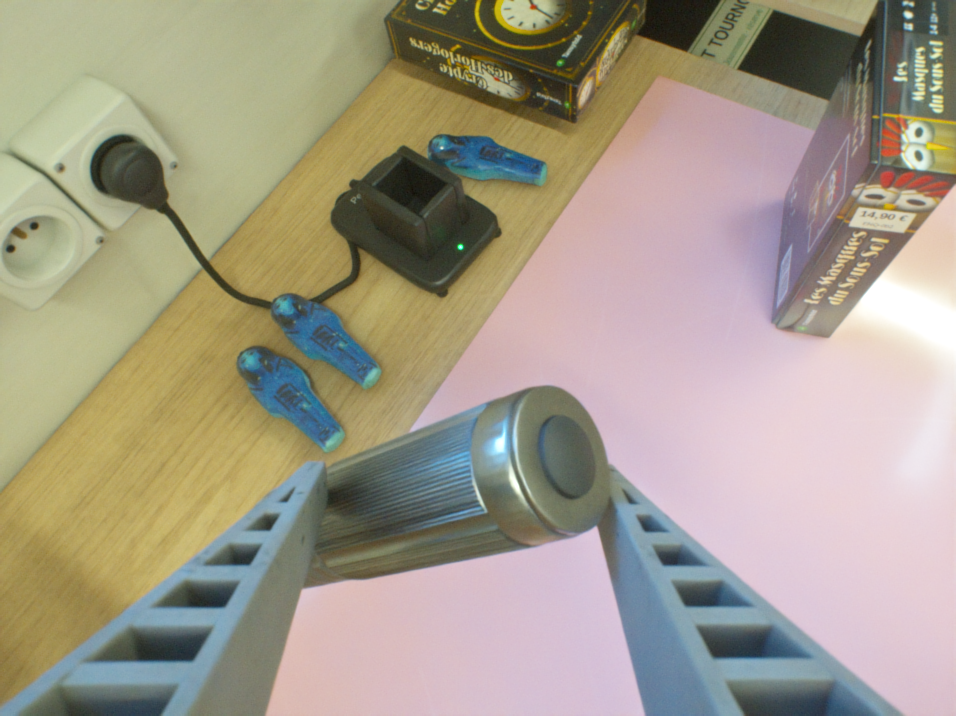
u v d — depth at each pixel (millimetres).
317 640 428
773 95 589
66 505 487
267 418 501
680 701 83
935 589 407
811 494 438
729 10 917
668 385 479
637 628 104
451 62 546
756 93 591
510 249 546
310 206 585
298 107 583
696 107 587
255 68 524
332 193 588
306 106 591
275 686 419
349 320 531
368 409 497
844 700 77
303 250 565
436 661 416
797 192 488
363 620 431
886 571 414
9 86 380
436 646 420
